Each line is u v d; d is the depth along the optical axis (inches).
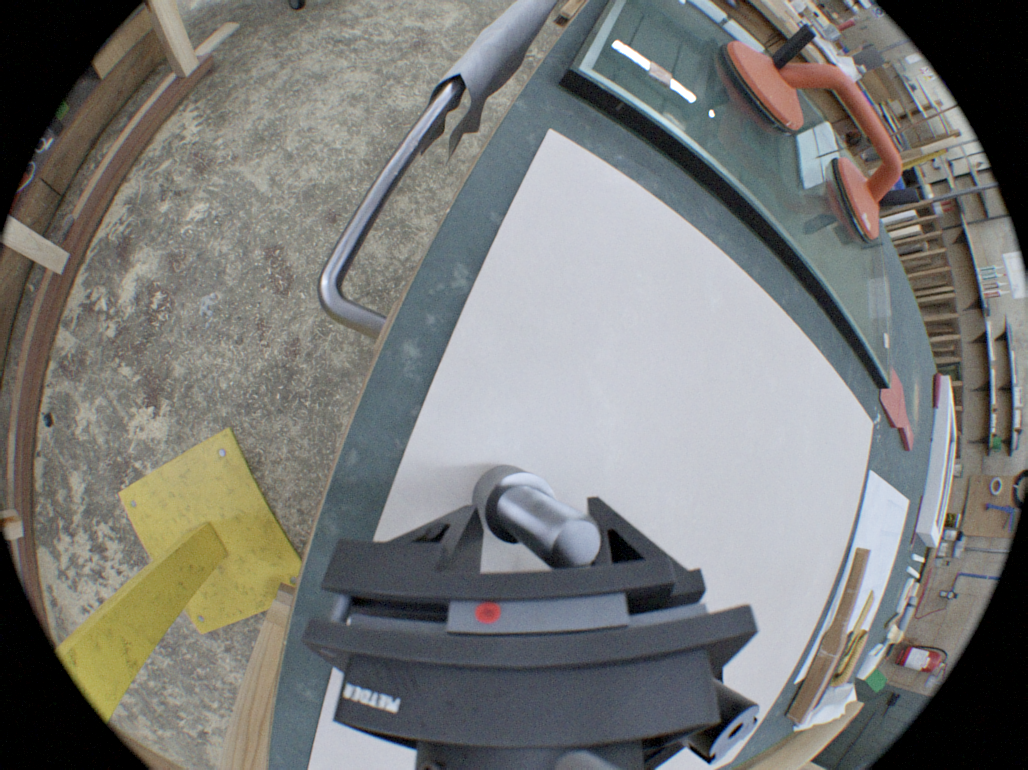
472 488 6.54
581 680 2.44
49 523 20.04
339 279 8.51
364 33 37.35
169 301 30.16
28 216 14.27
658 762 4.92
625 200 7.91
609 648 2.53
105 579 23.70
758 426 9.19
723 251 9.07
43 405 21.41
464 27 42.54
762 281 9.67
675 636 2.48
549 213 7.24
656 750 4.96
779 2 24.34
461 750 2.10
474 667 2.59
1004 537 22.58
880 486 14.02
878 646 19.57
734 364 8.87
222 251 32.48
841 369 11.64
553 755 1.97
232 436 32.28
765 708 10.53
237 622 30.76
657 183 8.39
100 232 25.31
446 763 2.03
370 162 38.21
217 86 30.29
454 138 14.31
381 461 6.11
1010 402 31.71
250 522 32.35
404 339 6.32
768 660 10.04
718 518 8.57
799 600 10.55
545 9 11.14
